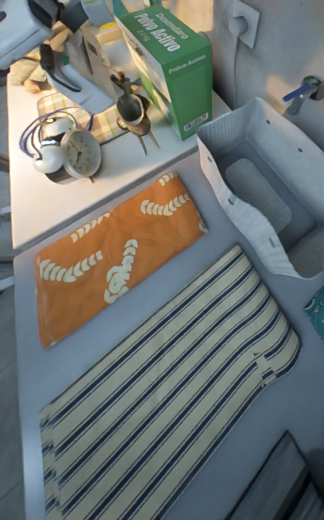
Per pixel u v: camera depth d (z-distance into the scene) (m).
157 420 0.249
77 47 0.268
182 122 0.448
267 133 0.414
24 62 0.641
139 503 0.216
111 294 0.324
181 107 0.409
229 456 0.239
